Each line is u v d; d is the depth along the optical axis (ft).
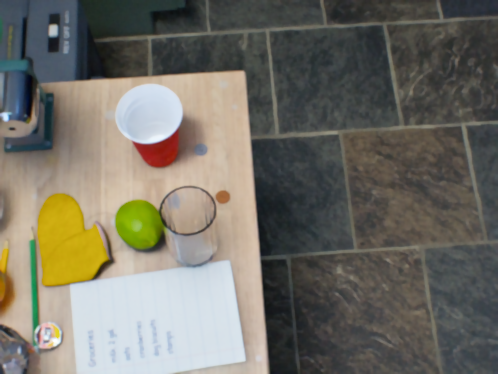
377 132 6.139
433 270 5.707
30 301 3.072
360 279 5.680
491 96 6.266
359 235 5.807
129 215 3.015
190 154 3.319
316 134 6.138
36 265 3.129
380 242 5.786
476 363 5.444
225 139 3.347
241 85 3.449
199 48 6.435
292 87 6.292
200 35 6.486
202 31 6.499
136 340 2.990
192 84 3.451
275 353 5.468
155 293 3.062
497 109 6.223
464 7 6.602
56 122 3.378
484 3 6.617
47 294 3.083
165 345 2.983
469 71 6.353
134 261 3.136
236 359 2.963
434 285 5.665
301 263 5.725
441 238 5.802
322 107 6.226
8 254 3.146
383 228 5.828
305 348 5.481
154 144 3.007
